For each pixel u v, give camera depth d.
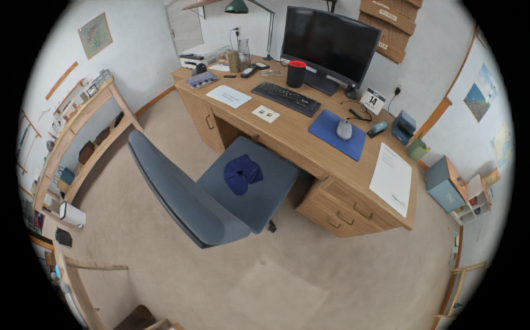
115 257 0.634
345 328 0.436
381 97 0.559
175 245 0.858
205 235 0.174
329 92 0.668
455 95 0.446
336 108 0.617
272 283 0.756
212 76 0.712
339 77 0.606
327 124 0.545
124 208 0.949
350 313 0.527
